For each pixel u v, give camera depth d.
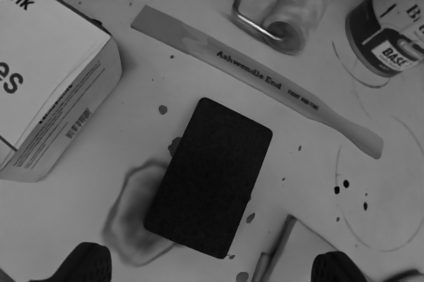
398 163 0.275
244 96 0.243
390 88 0.293
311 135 0.252
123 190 0.205
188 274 0.204
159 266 0.200
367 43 0.265
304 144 0.248
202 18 0.248
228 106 0.237
